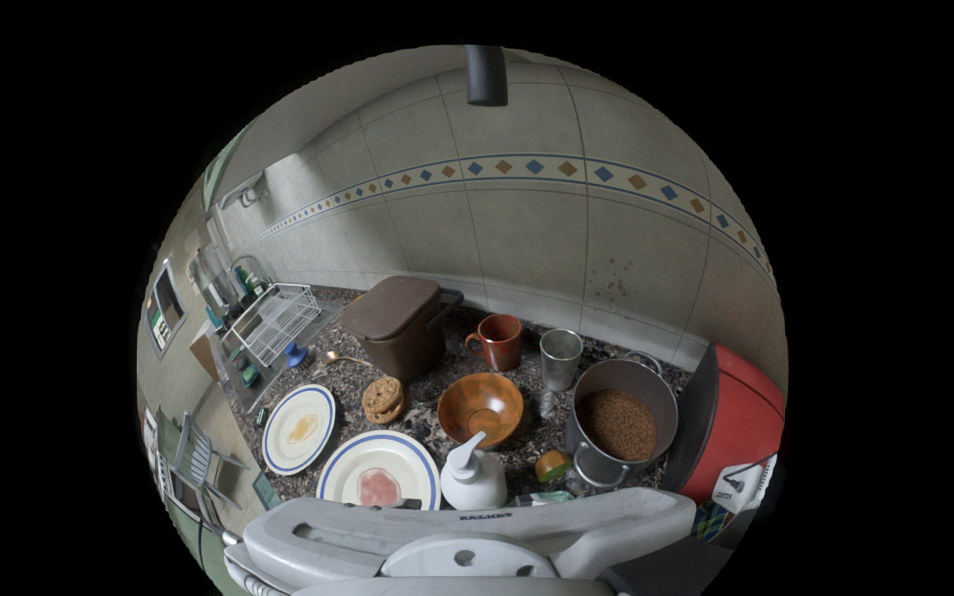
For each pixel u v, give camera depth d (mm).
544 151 255
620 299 374
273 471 460
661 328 357
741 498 86
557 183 288
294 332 777
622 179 226
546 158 263
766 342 173
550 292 449
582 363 495
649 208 233
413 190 414
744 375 202
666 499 76
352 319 462
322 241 681
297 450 484
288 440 506
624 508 91
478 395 476
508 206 360
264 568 51
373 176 418
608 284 368
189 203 818
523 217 363
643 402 382
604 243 321
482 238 435
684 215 199
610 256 331
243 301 1343
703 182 125
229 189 273
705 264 224
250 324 1220
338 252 686
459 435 434
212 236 1672
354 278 750
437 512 116
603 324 431
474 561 61
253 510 1247
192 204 936
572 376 437
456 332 624
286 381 649
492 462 288
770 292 108
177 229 886
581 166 246
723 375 223
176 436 1288
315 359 680
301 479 440
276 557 53
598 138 194
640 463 261
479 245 451
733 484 102
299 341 775
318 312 816
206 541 664
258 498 1314
